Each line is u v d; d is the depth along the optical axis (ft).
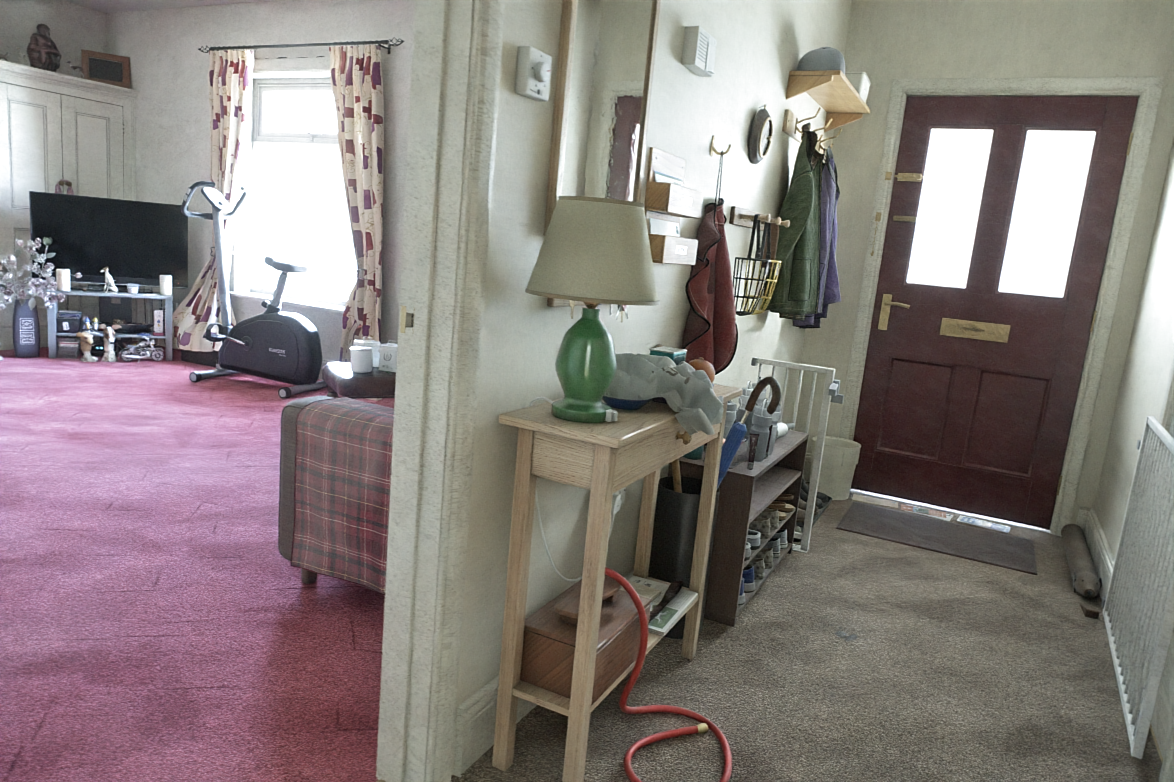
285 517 8.243
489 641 5.859
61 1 20.432
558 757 5.995
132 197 21.667
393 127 17.517
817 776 6.053
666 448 6.018
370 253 17.634
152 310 20.693
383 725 5.489
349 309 18.276
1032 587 10.254
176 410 15.198
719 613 8.434
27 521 9.414
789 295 11.086
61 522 9.476
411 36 17.017
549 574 6.562
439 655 5.227
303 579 8.476
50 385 16.268
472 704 5.691
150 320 22.102
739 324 10.289
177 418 14.629
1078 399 12.201
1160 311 10.009
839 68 10.257
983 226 12.518
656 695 6.955
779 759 6.218
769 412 7.242
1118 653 7.967
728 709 6.842
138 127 21.379
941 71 12.526
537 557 6.321
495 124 4.773
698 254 8.180
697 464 8.349
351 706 6.391
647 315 7.513
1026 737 6.835
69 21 20.676
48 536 9.053
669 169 7.333
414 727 5.358
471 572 5.481
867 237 13.314
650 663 7.486
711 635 8.151
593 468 5.140
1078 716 7.249
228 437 13.701
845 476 13.229
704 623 8.403
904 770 6.225
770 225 9.775
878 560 10.709
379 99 17.055
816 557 10.608
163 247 20.026
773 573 9.927
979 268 12.613
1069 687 7.763
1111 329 11.903
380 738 5.517
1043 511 12.603
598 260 4.911
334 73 17.495
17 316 18.536
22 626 7.122
